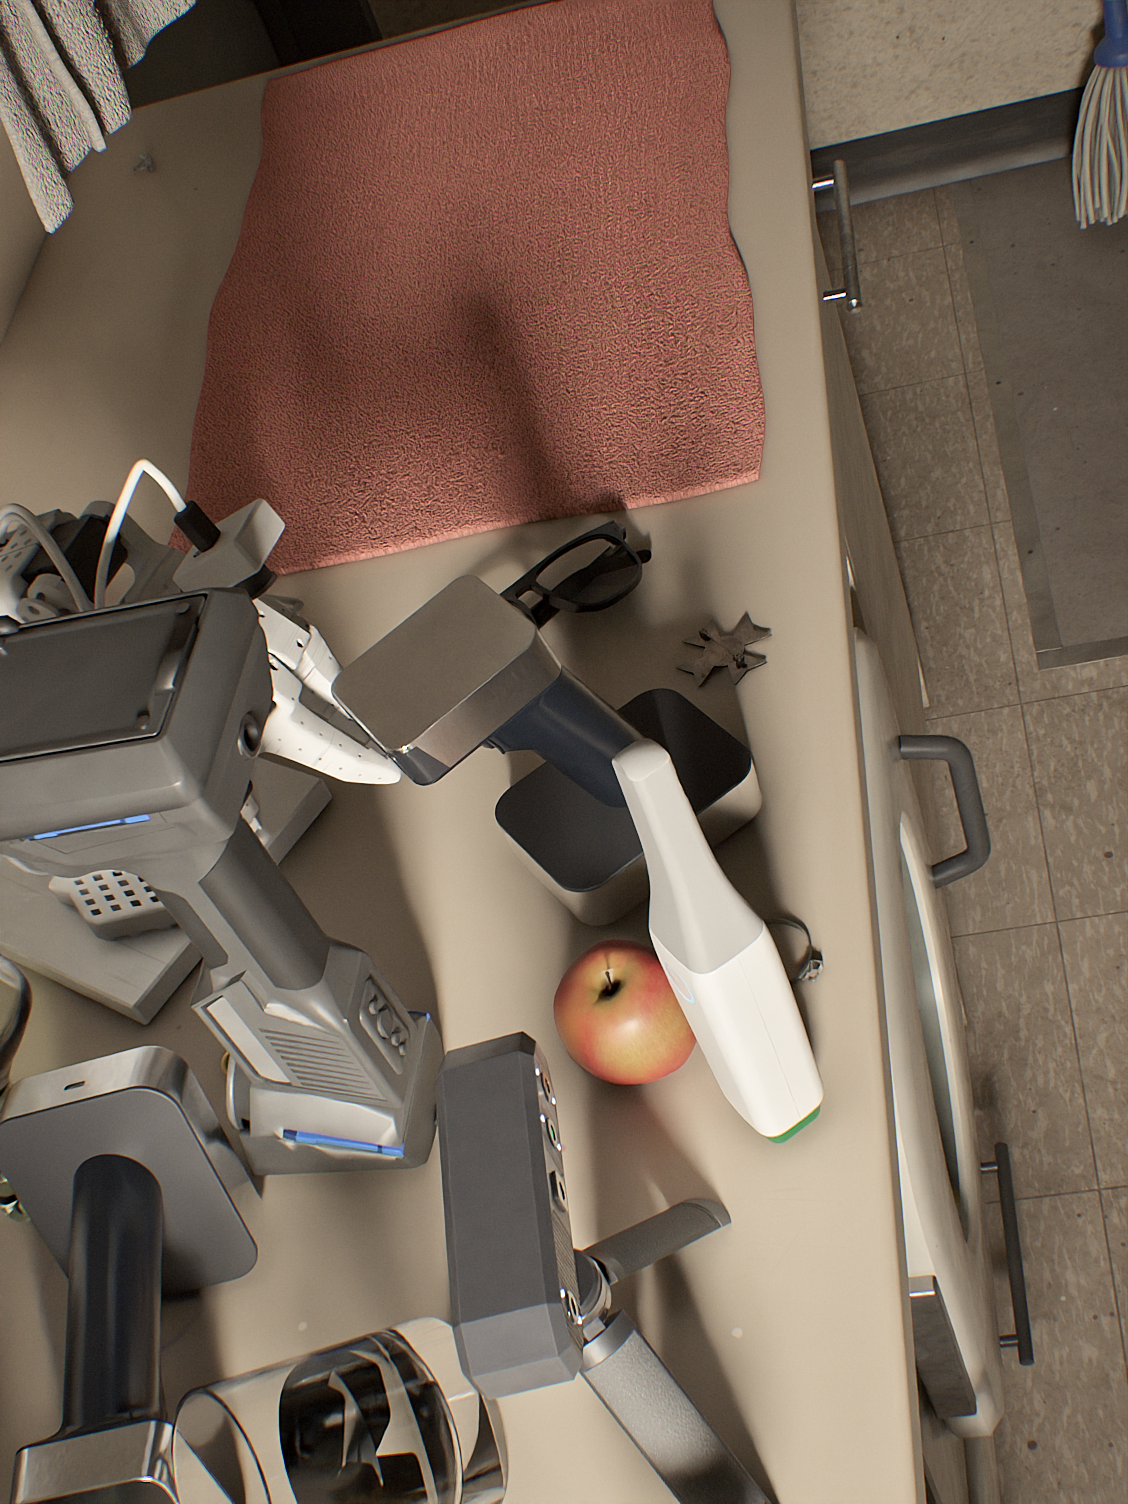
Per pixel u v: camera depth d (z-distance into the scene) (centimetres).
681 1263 78.5
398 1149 82.4
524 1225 61.8
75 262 152.3
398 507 117.4
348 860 99.3
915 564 234.4
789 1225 78.2
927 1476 121.3
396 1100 82.2
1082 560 226.7
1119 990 186.8
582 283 128.2
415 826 99.5
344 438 124.1
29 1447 72.2
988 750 211.7
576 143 140.8
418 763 80.3
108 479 129.8
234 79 248.1
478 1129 64.8
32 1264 87.9
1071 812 202.7
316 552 116.7
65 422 136.4
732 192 131.1
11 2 101.4
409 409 124.2
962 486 241.3
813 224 128.5
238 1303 83.3
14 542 84.2
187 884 72.6
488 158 143.1
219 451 127.1
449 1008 90.9
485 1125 64.8
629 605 106.1
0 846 67.7
